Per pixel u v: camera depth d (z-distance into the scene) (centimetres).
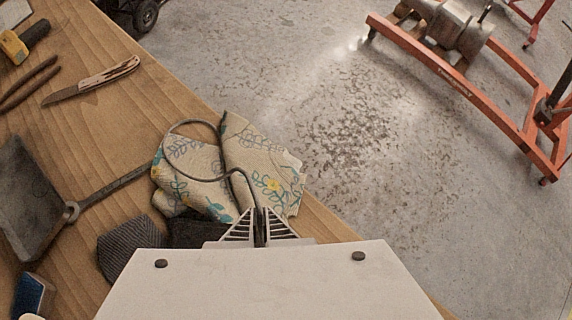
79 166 41.6
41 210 36.8
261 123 152.1
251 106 155.5
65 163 41.4
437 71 164.2
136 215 39.8
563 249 139.6
